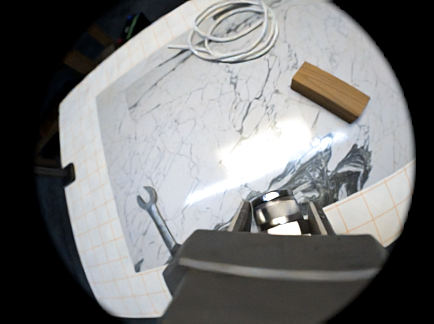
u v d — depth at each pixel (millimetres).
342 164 273
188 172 349
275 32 332
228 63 359
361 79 280
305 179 287
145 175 377
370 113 269
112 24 1695
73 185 450
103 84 472
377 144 260
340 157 276
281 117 313
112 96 448
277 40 336
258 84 334
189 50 394
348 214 261
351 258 59
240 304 53
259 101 328
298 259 65
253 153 318
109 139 426
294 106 309
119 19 1670
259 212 135
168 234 335
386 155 254
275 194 134
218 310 52
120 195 390
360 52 285
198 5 415
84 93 496
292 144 301
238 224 114
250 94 336
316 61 308
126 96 431
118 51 477
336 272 55
